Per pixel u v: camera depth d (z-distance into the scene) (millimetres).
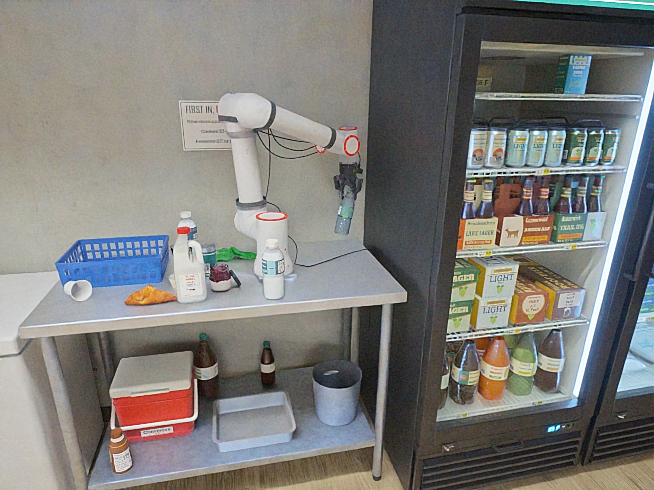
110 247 1751
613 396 1747
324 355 2336
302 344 2282
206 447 1719
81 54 1636
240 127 1523
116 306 1403
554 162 1438
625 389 1874
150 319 1353
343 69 1866
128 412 1676
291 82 1837
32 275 1757
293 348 2278
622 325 1633
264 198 1720
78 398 1796
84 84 1671
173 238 1946
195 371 1943
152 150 1805
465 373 1673
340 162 1884
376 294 1509
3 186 1725
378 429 1761
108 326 1330
